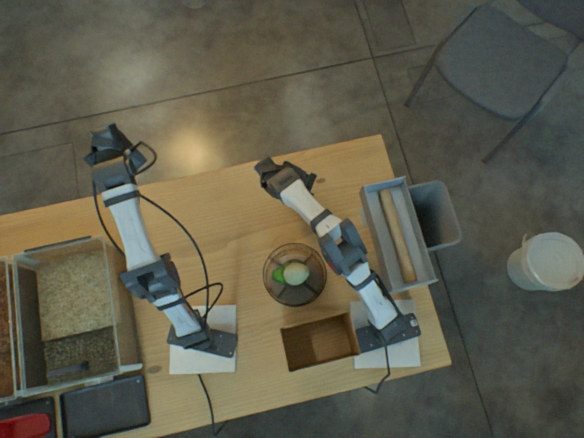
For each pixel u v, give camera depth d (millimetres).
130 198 947
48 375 1114
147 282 1004
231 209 1463
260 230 1444
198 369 1321
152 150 1089
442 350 1346
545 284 1987
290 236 1438
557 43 2584
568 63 2550
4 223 1454
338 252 1077
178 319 1126
